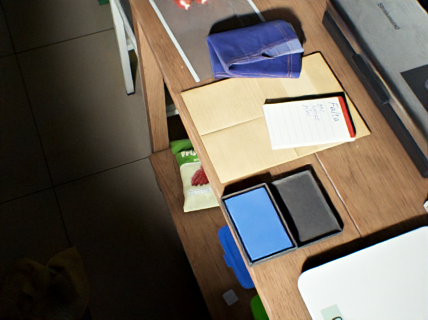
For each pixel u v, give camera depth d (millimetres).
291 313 753
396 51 896
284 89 940
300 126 892
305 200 836
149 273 1707
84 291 1669
